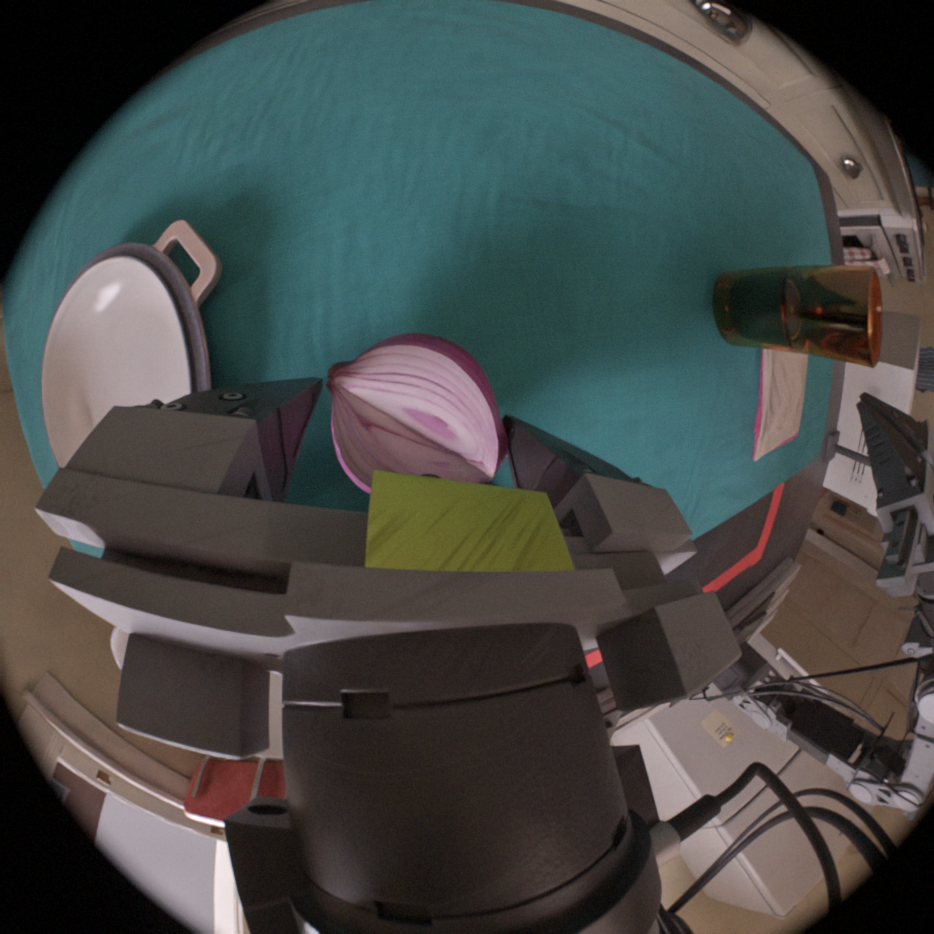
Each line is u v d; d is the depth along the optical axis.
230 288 0.094
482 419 0.110
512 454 0.126
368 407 0.107
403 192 0.101
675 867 0.516
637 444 0.204
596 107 0.090
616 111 0.092
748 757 0.542
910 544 0.061
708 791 0.506
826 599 1.258
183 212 0.060
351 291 0.117
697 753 0.641
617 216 0.132
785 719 0.237
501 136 0.096
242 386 0.067
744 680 0.341
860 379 0.351
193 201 0.059
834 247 0.188
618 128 0.100
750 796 0.420
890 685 0.454
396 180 0.097
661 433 0.207
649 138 0.105
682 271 0.157
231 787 0.314
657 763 0.768
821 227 0.167
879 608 0.923
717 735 0.667
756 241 0.159
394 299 0.126
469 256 0.126
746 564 0.372
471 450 0.121
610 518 0.072
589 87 0.080
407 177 0.098
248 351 0.111
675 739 0.718
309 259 0.103
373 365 0.096
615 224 0.134
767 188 0.133
